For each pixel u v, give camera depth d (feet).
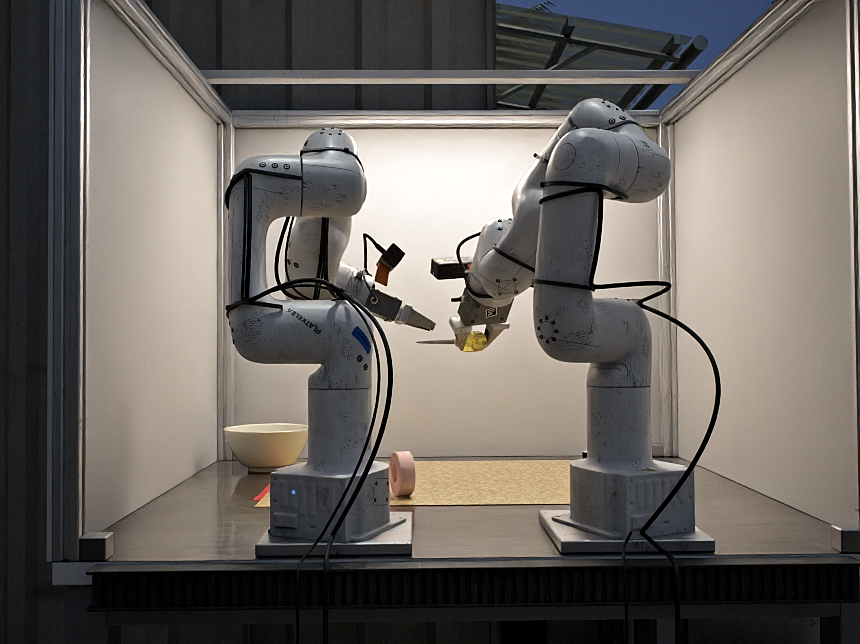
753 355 4.581
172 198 4.797
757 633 7.788
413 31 6.242
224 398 5.874
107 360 3.771
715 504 4.205
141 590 3.087
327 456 3.417
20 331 6.083
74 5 3.234
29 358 6.098
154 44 4.355
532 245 3.729
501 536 3.550
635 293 6.022
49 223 3.211
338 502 3.250
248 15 6.225
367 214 6.001
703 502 4.258
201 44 6.222
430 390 5.978
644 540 3.265
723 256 5.018
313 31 6.195
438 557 3.214
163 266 4.618
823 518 3.803
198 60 6.219
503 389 5.988
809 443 3.934
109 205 3.806
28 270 6.105
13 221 6.102
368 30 6.166
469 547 3.366
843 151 3.607
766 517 3.893
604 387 3.470
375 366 5.975
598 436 3.482
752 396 4.598
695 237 5.517
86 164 3.285
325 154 3.703
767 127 4.383
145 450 4.293
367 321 3.506
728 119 4.926
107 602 3.083
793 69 4.078
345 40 6.235
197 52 6.220
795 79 4.058
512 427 5.982
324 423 3.425
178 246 4.914
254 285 3.412
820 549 3.299
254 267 3.438
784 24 4.091
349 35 6.236
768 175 4.374
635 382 3.448
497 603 3.110
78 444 3.196
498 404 5.985
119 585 3.086
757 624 7.790
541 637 7.834
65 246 3.232
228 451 5.844
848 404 3.578
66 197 3.237
